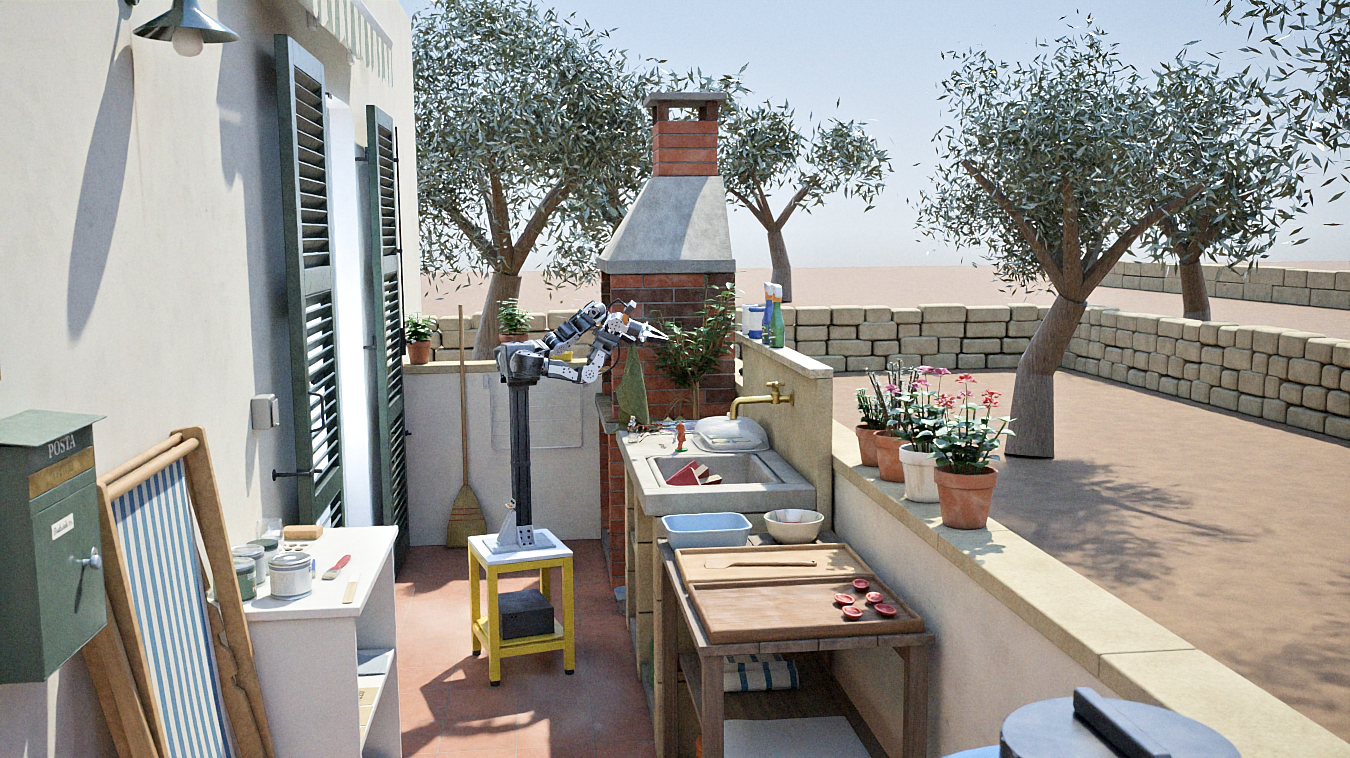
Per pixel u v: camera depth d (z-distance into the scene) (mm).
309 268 3599
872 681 3176
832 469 3560
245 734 2543
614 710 3967
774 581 2882
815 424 3506
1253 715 1607
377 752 3395
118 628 1935
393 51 6646
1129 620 1999
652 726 3819
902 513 2837
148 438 2353
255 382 3247
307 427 3454
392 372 5526
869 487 3119
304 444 3458
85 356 2037
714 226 5241
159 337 2436
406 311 6989
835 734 2873
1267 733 1549
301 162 3469
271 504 3404
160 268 2453
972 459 2618
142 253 2344
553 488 6128
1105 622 1990
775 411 4101
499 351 4343
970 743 2449
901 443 3068
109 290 2159
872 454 3298
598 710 3968
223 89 2985
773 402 3798
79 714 1974
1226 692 1687
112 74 2200
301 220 3571
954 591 2523
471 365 5982
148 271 2377
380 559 2998
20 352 1783
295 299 3400
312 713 2650
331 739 2663
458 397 6007
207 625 2468
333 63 4639
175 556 2332
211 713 2434
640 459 3979
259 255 3329
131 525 2111
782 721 2952
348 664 2645
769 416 4211
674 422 4717
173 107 2568
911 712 2603
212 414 2815
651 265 5095
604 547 5839
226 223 2983
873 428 3309
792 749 2791
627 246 5146
